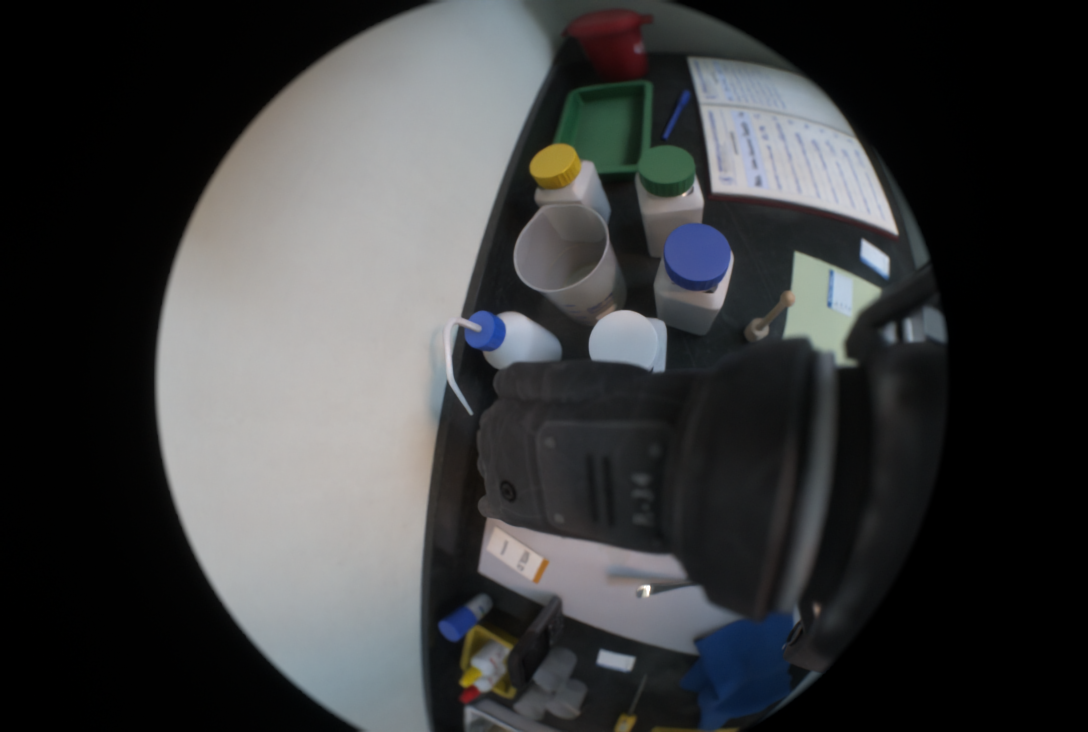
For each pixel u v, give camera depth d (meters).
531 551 0.335
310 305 0.162
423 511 0.311
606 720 0.256
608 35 0.236
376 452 0.242
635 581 0.283
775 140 0.235
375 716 0.193
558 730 0.278
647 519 0.061
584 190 0.257
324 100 0.103
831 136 0.190
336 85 0.102
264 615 0.112
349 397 0.209
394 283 0.228
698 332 0.274
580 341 0.339
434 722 0.311
